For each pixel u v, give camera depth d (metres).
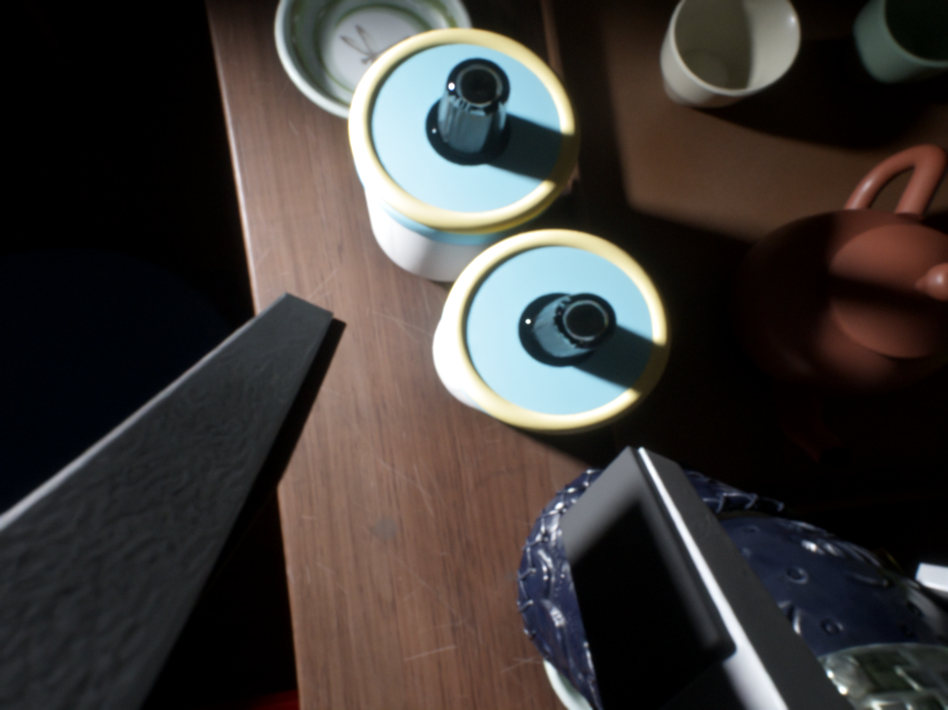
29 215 1.016
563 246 0.214
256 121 0.328
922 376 0.288
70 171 1.031
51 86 1.040
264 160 0.327
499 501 0.323
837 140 0.361
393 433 0.320
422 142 0.212
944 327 0.267
